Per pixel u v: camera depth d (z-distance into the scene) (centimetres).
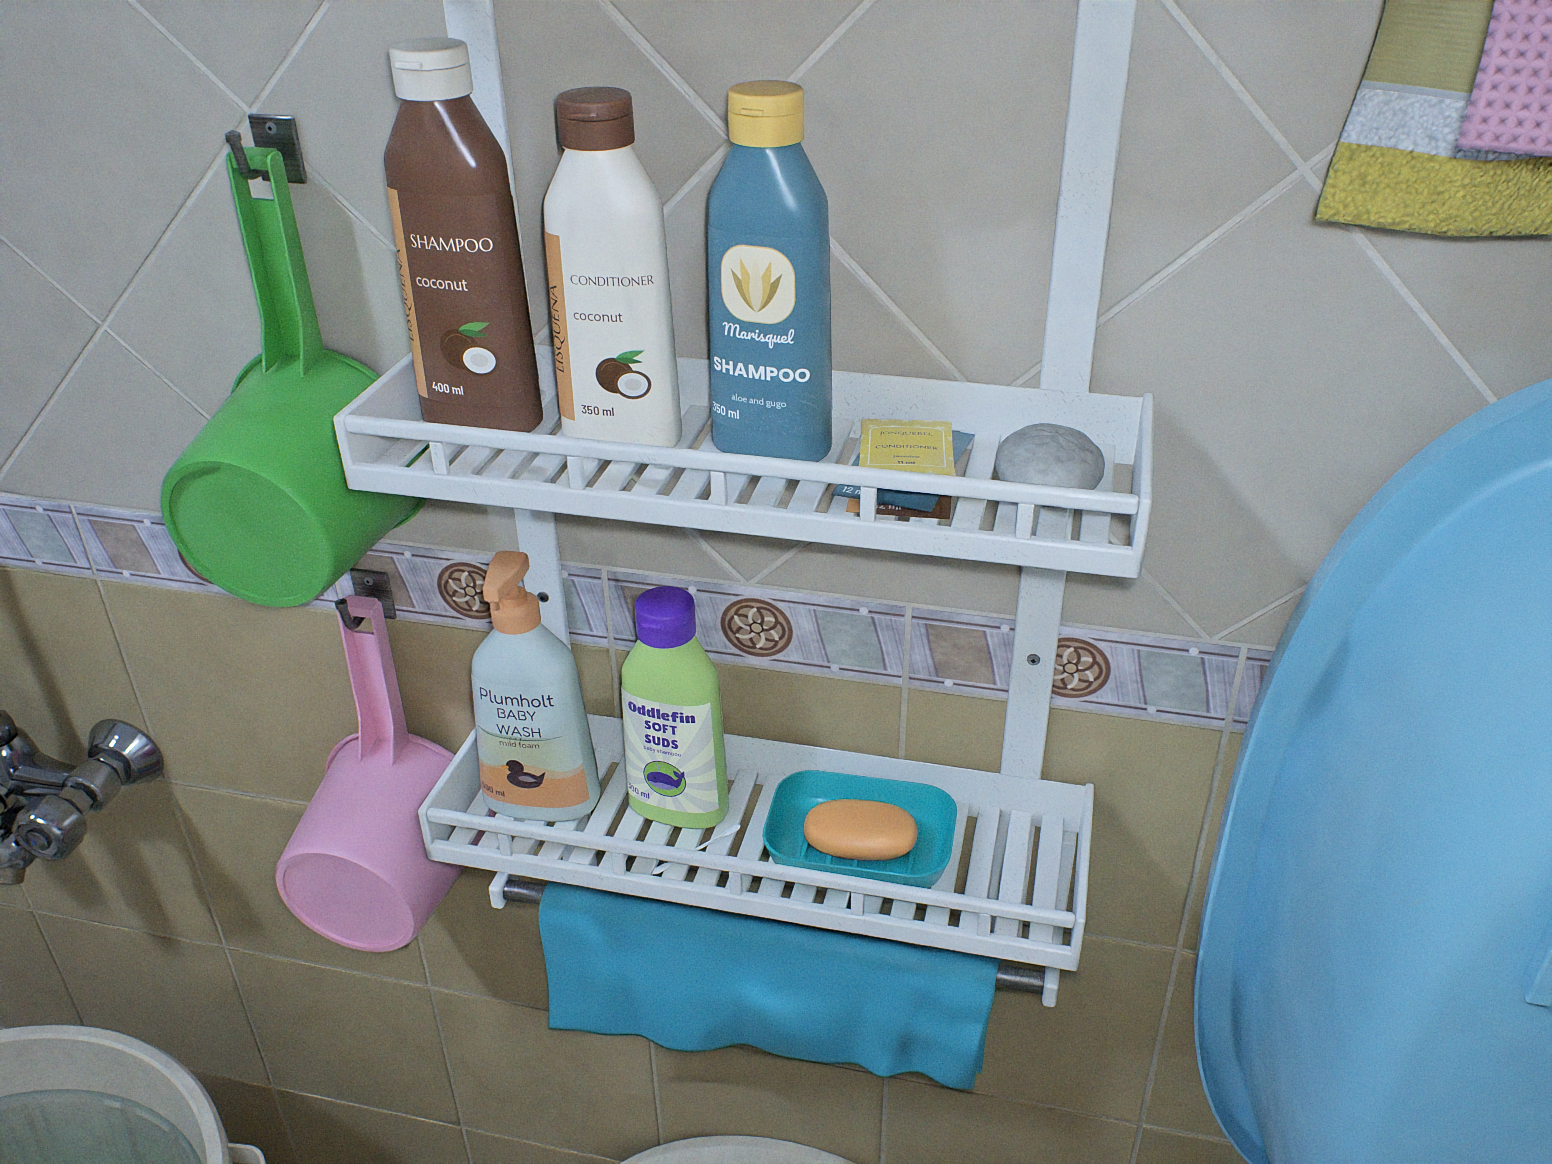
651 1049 119.7
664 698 86.4
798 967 97.0
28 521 102.2
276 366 84.8
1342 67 64.7
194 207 83.9
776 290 69.5
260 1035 133.1
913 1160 119.2
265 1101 139.7
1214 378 74.5
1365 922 72.9
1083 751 90.5
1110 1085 107.8
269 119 78.9
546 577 92.3
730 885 86.1
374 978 123.5
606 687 97.4
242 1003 130.9
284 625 101.7
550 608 93.7
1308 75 65.3
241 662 105.0
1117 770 90.7
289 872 98.6
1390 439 74.0
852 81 70.5
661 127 74.2
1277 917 86.0
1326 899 77.8
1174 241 71.0
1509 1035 69.0
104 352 91.7
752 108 64.9
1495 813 64.2
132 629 105.9
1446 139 58.7
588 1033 120.3
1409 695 71.8
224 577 84.5
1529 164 58.5
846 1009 98.0
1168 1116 108.2
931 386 77.8
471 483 73.5
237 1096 140.4
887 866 88.8
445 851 90.7
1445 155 59.0
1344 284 70.2
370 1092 134.0
